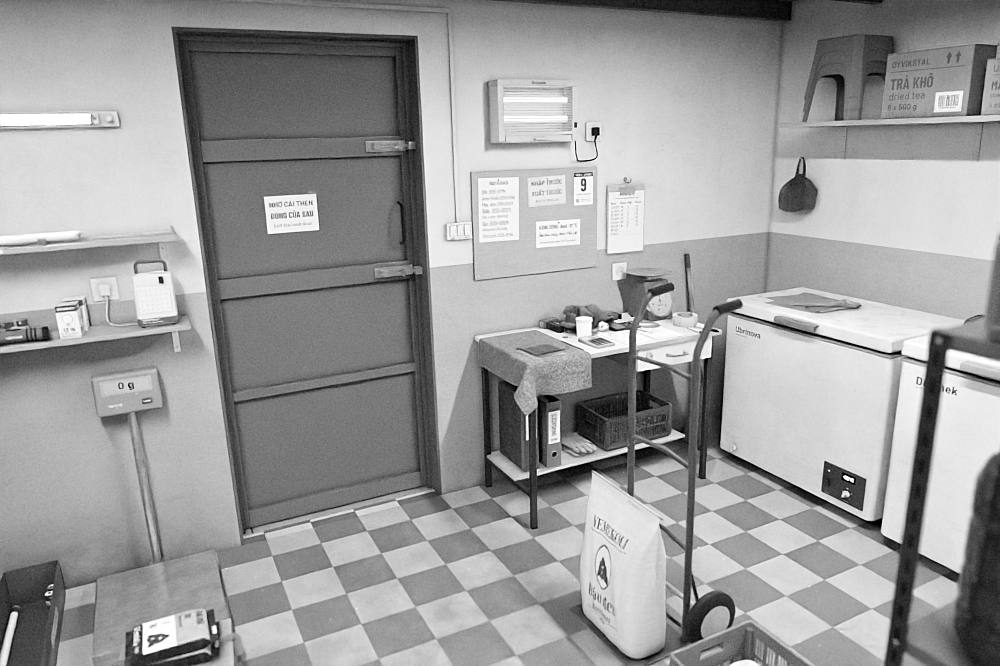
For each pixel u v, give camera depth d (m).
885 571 2.740
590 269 3.541
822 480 3.168
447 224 3.122
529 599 2.636
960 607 1.434
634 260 3.651
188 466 2.868
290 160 2.924
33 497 2.636
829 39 3.191
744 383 3.519
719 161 3.761
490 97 3.083
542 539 3.033
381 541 3.049
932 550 2.701
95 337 2.444
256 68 2.790
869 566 2.775
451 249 3.180
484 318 3.332
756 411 3.473
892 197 3.344
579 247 3.469
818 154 3.672
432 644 2.411
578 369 2.981
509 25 3.071
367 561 2.904
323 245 3.062
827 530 3.038
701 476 3.521
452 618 2.542
